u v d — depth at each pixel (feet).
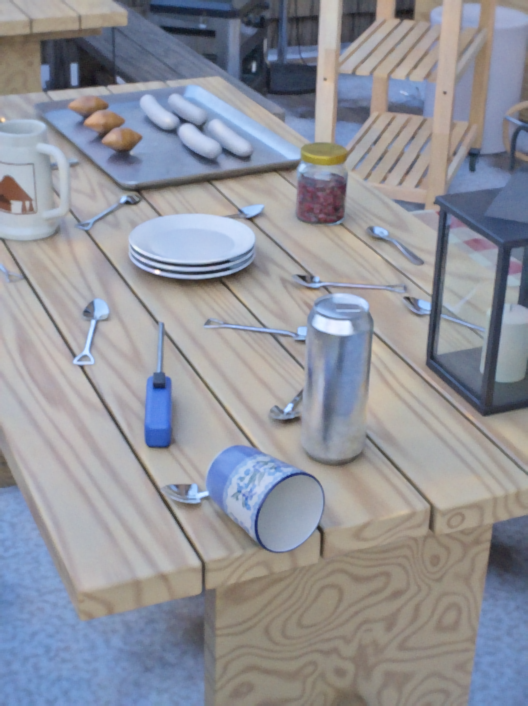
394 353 5.043
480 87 13.732
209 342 5.074
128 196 6.376
